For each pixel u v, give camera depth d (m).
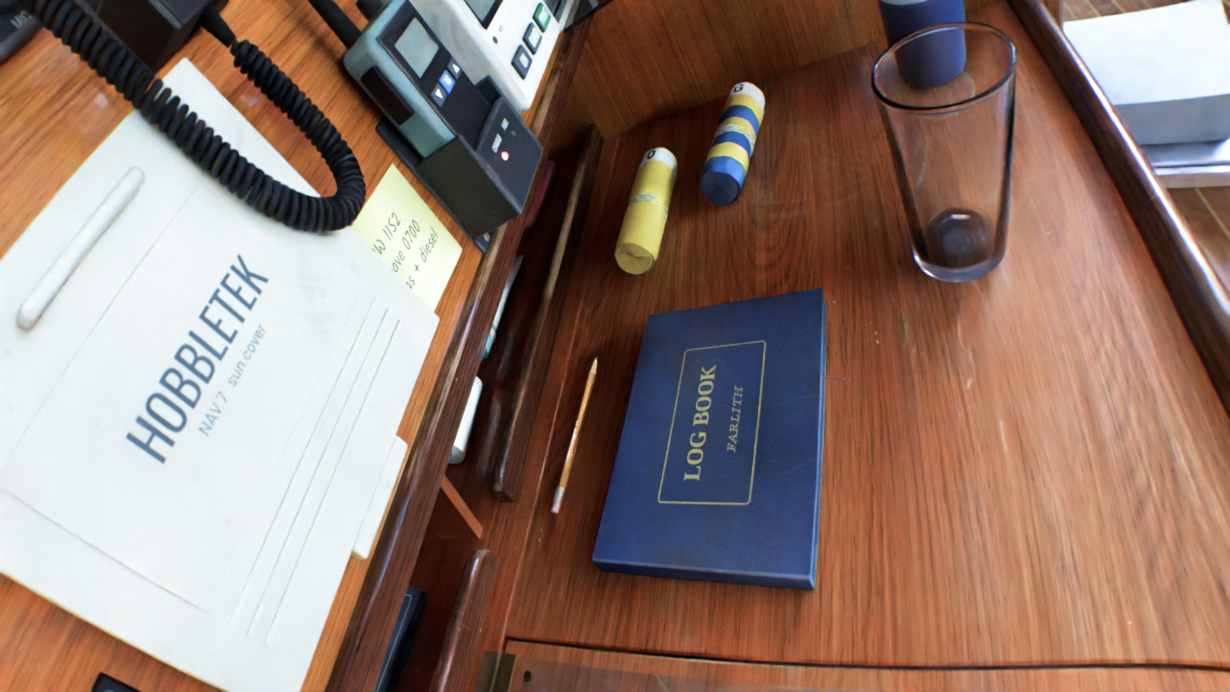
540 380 0.602
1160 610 0.232
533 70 0.445
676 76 0.724
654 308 0.578
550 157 0.870
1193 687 0.211
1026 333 0.351
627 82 0.750
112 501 0.209
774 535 0.371
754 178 0.599
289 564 0.258
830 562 0.356
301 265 0.291
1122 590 0.247
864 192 0.503
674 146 0.715
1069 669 0.247
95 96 0.256
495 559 0.508
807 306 0.454
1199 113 0.883
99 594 0.200
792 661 0.338
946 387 0.369
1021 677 0.259
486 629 0.478
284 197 0.271
